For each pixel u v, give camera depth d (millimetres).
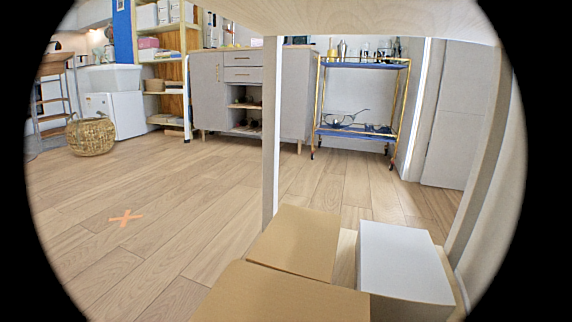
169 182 1367
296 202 1179
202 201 1165
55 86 2771
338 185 1386
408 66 1403
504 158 466
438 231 935
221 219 1018
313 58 1768
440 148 1292
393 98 1895
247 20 391
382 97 1925
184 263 754
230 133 2564
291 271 402
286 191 1294
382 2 266
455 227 526
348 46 1896
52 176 1352
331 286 331
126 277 668
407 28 379
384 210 1114
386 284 369
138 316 543
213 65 1920
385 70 1851
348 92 2013
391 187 1369
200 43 2327
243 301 304
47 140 2253
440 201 1194
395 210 1113
